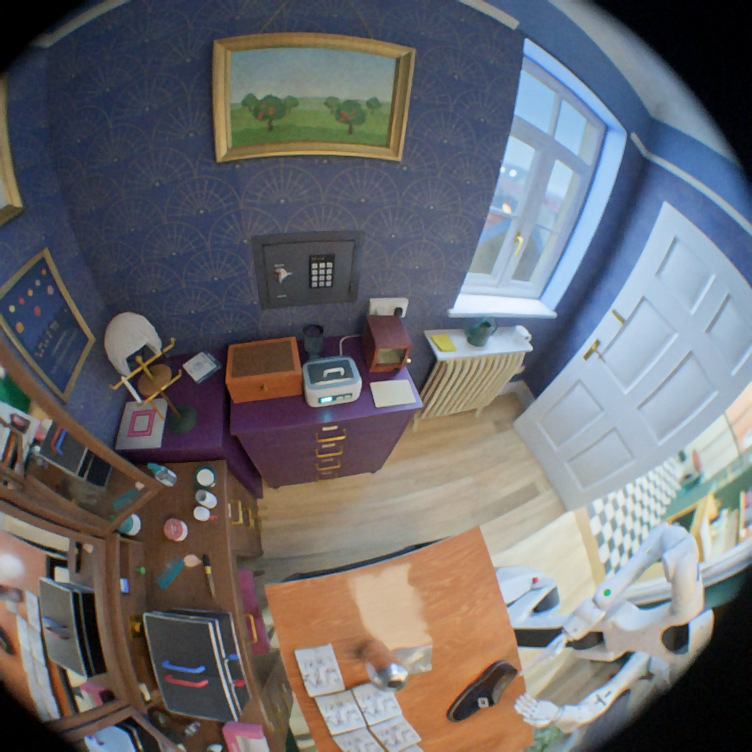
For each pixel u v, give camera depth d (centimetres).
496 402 206.5
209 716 19.1
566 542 122.3
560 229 103.9
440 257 96.5
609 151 48.2
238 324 104.6
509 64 27.9
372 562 110.9
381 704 31.8
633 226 69.3
